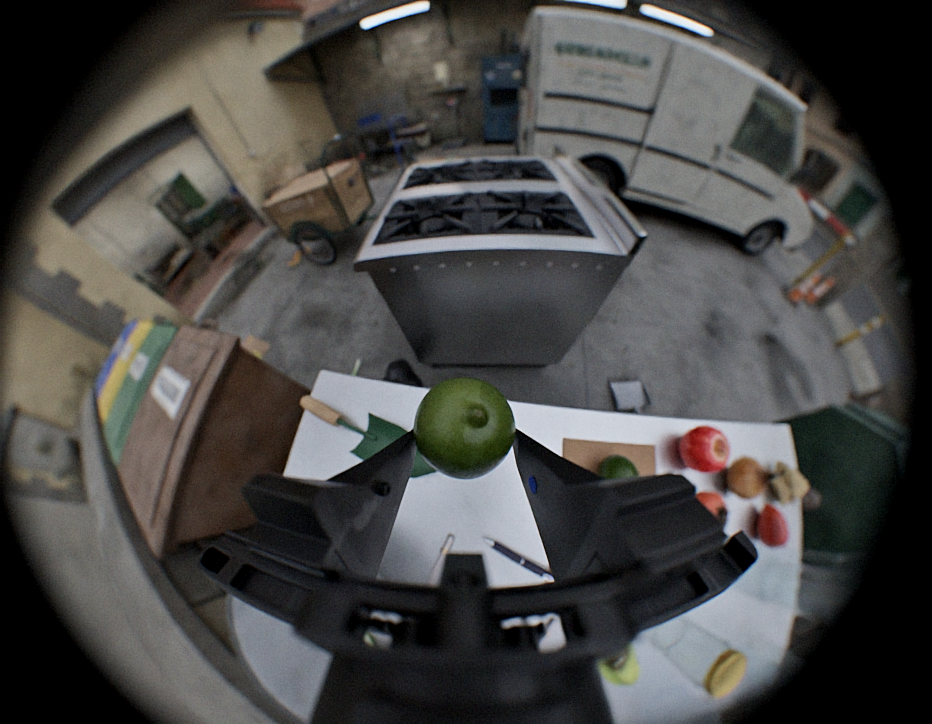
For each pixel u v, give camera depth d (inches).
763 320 42.64
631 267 59.95
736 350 40.95
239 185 93.58
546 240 20.26
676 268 57.90
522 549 9.24
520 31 66.90
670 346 45.79
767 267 53.07
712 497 6.68
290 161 118.40
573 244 19.62
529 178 30.15
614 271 20.90
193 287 112.60
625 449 10.51
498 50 82.17
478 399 3.68
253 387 18.75
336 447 13.09
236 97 59.77
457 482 11.38
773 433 7.96
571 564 2.01
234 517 15.62
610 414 11.72
